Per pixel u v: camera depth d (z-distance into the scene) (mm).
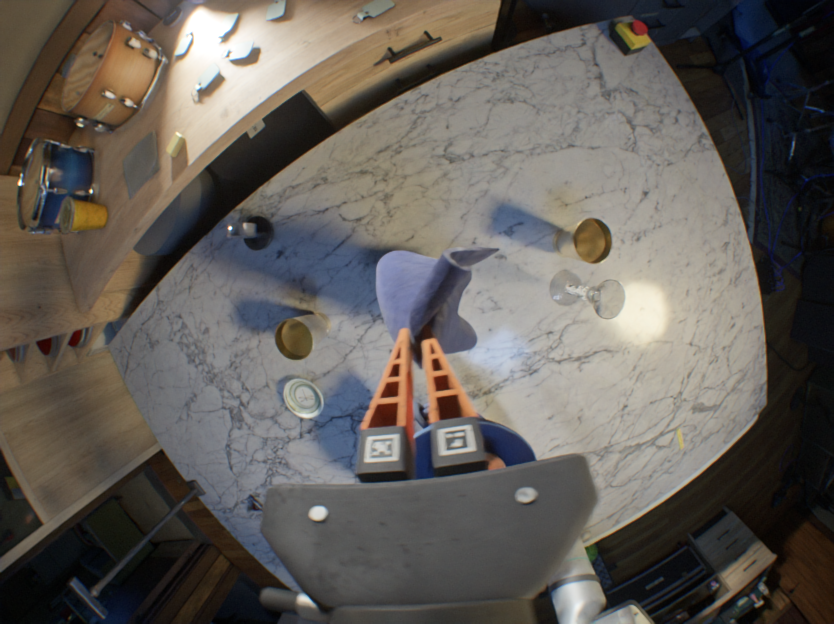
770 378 1197
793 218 1010
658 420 584
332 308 607
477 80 516
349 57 473
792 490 1287
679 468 599
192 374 667
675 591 1053
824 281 801
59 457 598
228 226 503
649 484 612
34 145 328
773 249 1076
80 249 558
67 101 324
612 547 1472
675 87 460
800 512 1132
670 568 1266
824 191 719
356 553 70
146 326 664
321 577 63
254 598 1911
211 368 657
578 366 583
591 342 573
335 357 621
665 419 582
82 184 467
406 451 110
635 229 531
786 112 866
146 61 400
